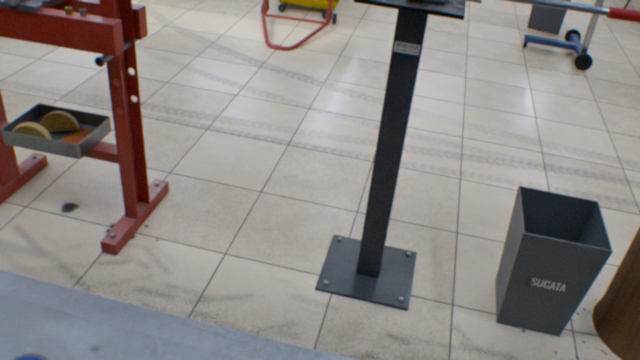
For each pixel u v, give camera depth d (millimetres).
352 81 3409
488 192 2552
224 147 2659
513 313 1855
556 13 4476
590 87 3704
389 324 1853
